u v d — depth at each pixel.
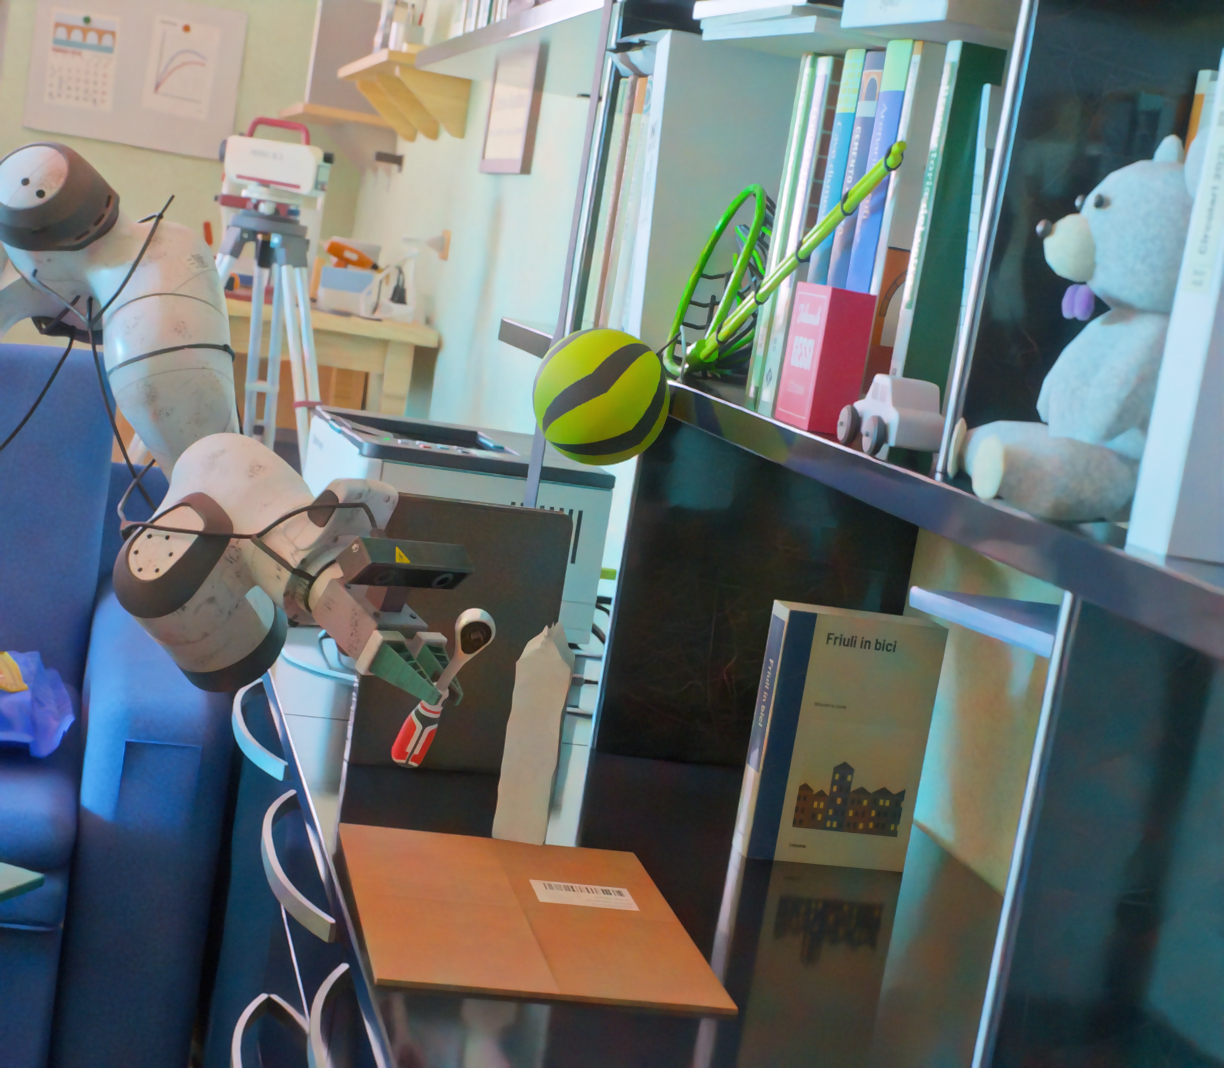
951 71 1.456
